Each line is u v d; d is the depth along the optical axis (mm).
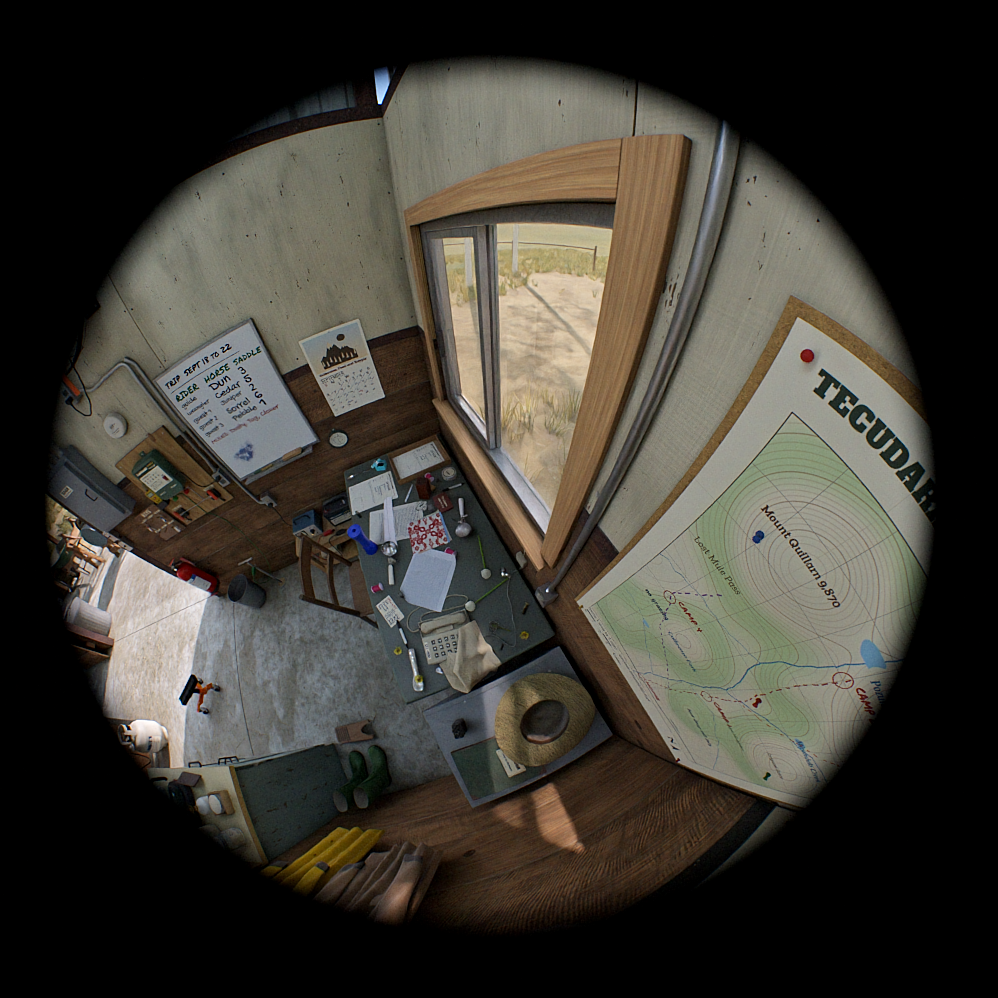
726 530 220
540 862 283
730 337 152
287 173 391
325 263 740
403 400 1444
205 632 1533
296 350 947
